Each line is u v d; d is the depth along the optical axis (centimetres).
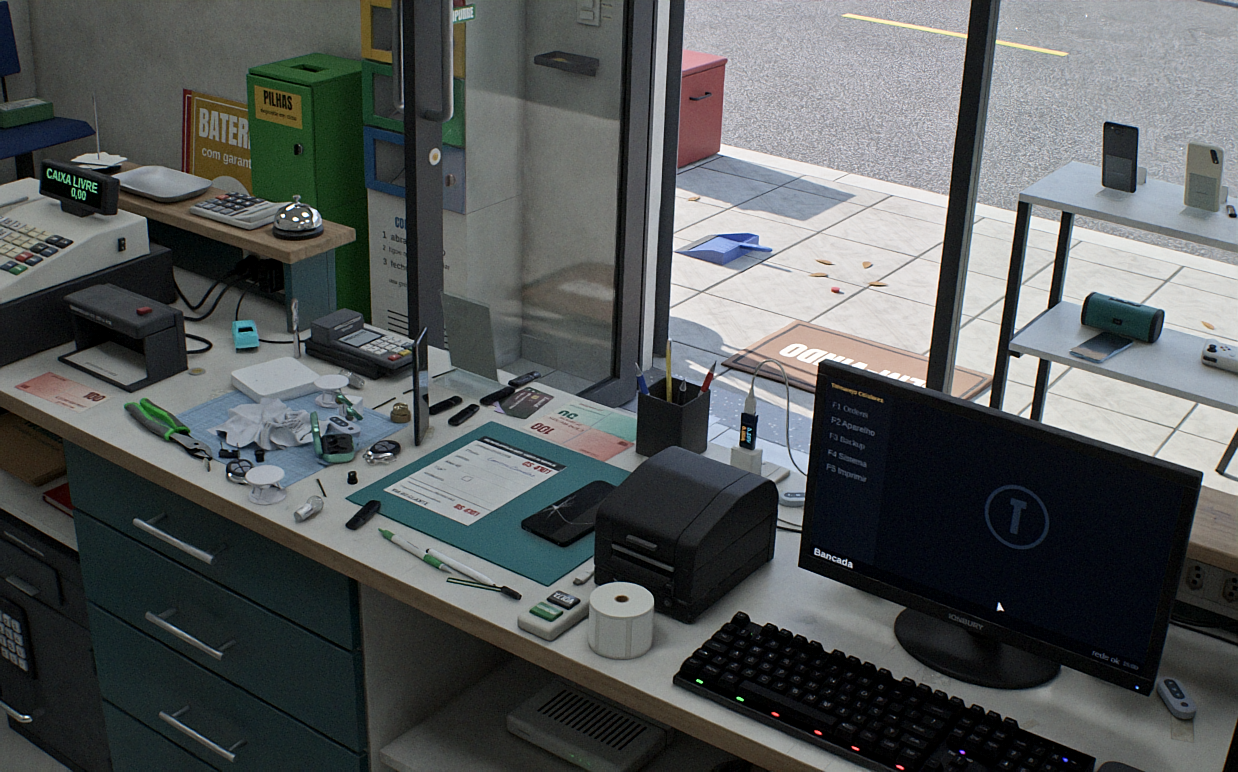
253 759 223.9
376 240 444.5
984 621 166.7
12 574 264.8
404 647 208.2
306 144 439.9
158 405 224.3
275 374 230.5
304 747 214.3
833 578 177.2
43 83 562.9
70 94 554.6
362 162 457.4
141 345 238.8
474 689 223.6
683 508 177.5
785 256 550.4
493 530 194.5
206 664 222.7
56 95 560.2
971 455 160.9
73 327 243.7
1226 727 160.7
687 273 530.9
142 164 541.5
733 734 159.0
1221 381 309.5
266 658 212.4
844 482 171.9
